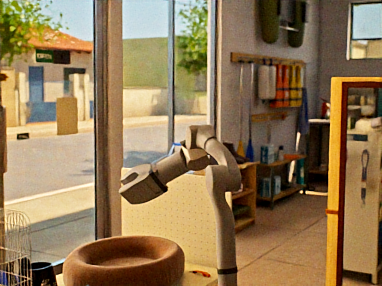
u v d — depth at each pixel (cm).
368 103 276.7
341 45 804.7
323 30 816.7
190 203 201.3
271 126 685.9
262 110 660.5
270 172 690.6
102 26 414.3
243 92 614.4
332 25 809.3
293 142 752.9
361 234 283.2
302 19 687.8
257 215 599.2
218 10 563.5
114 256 193.1
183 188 202.4
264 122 667.2
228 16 575.4
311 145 816.0
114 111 425.5
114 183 429.9
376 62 781.1
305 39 772.2
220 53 565.9
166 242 192.5
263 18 625.1
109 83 420.6
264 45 655.9
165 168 158.3
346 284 289.2
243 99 615.3
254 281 397.7
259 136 656.9
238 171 132.3
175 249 183.0
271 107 670.3
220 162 136.8
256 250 472.3
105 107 420.9
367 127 277.8
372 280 282.0
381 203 277.0
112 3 417.1
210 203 196.9
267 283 393.8
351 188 284.2
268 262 440.5
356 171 282.2
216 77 570.2
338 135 286.9
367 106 277.1
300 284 392.1
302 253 464.5
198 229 200.3
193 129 151.0
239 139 597.0
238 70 601.3
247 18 613.6
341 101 282.8
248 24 616.5
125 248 195.5
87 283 162.9
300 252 467.2
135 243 196.7
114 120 426.0
